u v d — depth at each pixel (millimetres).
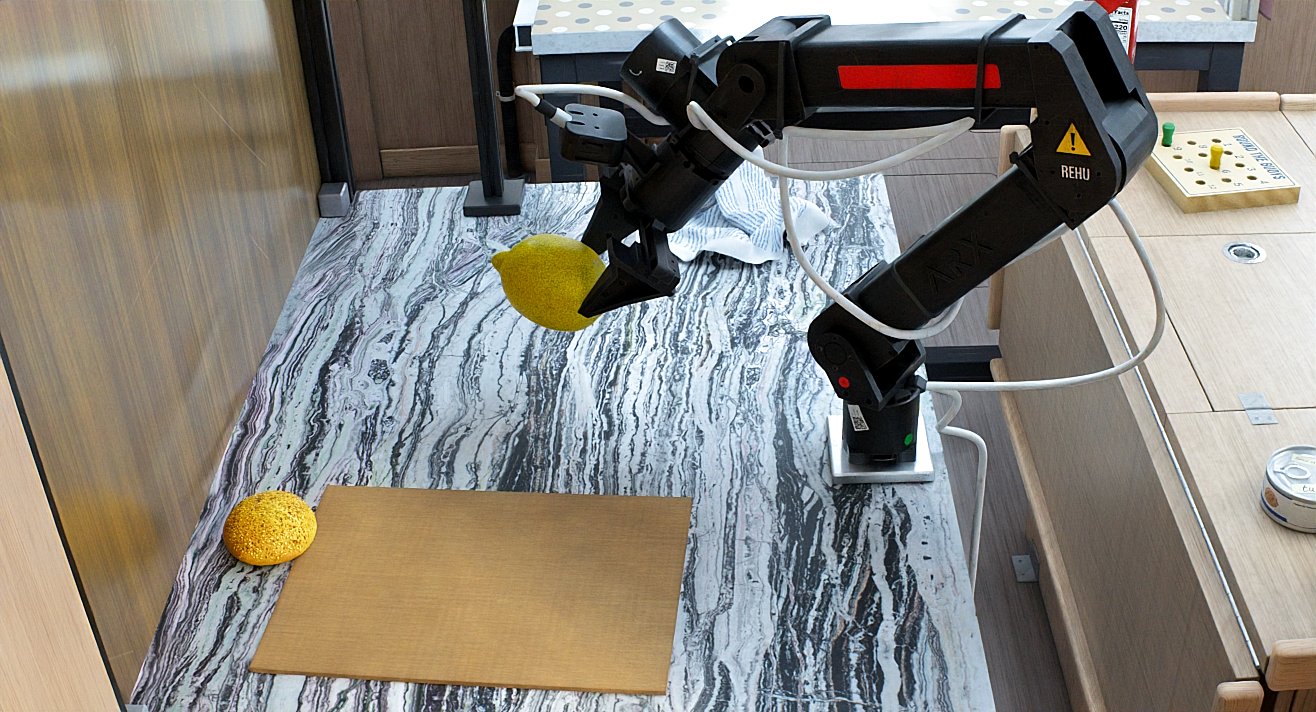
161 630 1130
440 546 1194
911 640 1094
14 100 910
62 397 977
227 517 1200
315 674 1085
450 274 1542
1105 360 1711
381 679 1080
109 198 1064
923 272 1127
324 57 1583
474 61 1563
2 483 450
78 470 1000
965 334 3005
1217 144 1936
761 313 1459
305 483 1272
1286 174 1928
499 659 1089
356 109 3553
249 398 1377
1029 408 2140
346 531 1212
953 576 1147
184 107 1224
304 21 1561
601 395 1359
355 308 1497
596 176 3566
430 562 1178
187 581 1175
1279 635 1287
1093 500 1784
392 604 1141
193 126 1246
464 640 1107
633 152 1203
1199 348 1653
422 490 1252
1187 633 1422
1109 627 1718
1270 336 1666
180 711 1060
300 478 1278
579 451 1294
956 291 1119
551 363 1404
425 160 3636
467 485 1262
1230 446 1508
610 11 2279
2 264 893
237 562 1192
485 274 1539
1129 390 1636
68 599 531
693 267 1533
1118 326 1732
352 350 1435
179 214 1210
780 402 1340
